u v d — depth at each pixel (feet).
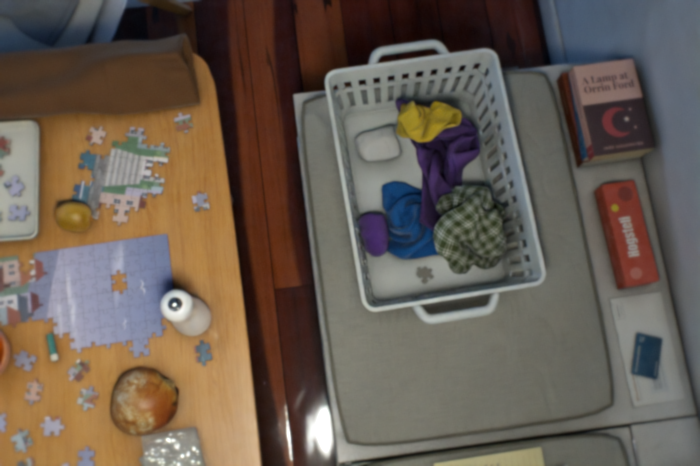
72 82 4.133
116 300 4.085
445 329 5.083
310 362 6.455
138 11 7.110
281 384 6.410
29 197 4.191
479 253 4.823
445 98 5.382
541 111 5.438
